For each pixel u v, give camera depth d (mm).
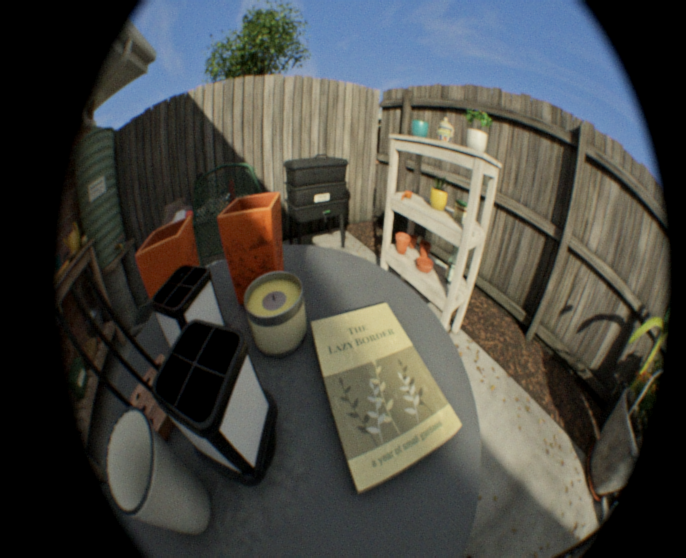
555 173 851
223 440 87
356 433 173
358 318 300
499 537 334
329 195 1852
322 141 2072
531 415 756
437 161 1840
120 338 649
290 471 147
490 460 639
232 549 67
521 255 1283
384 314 310
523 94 864
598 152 431
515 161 1141
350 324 289
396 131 2206
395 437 171
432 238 2143
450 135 965
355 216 2781
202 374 106
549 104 699
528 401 833
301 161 1594
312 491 136
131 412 54
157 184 1060
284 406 201
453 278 977
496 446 685
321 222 2496
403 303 364
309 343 279
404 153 2109
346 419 184
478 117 759
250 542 80
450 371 253
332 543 100
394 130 2238
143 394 117
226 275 384
